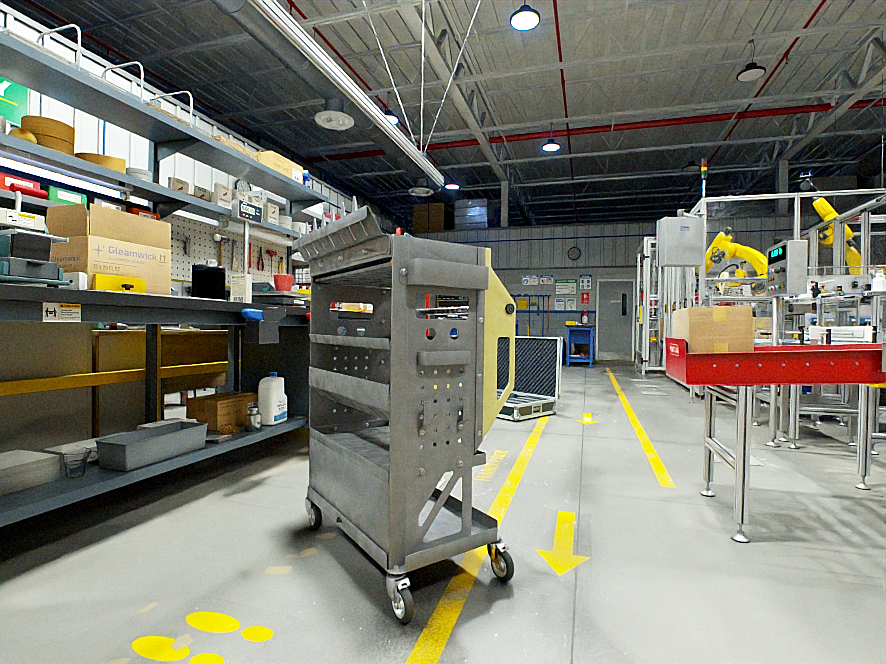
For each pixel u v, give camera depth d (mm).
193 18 7379
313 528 1730
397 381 1229
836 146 12080
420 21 6212
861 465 2245
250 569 1439
